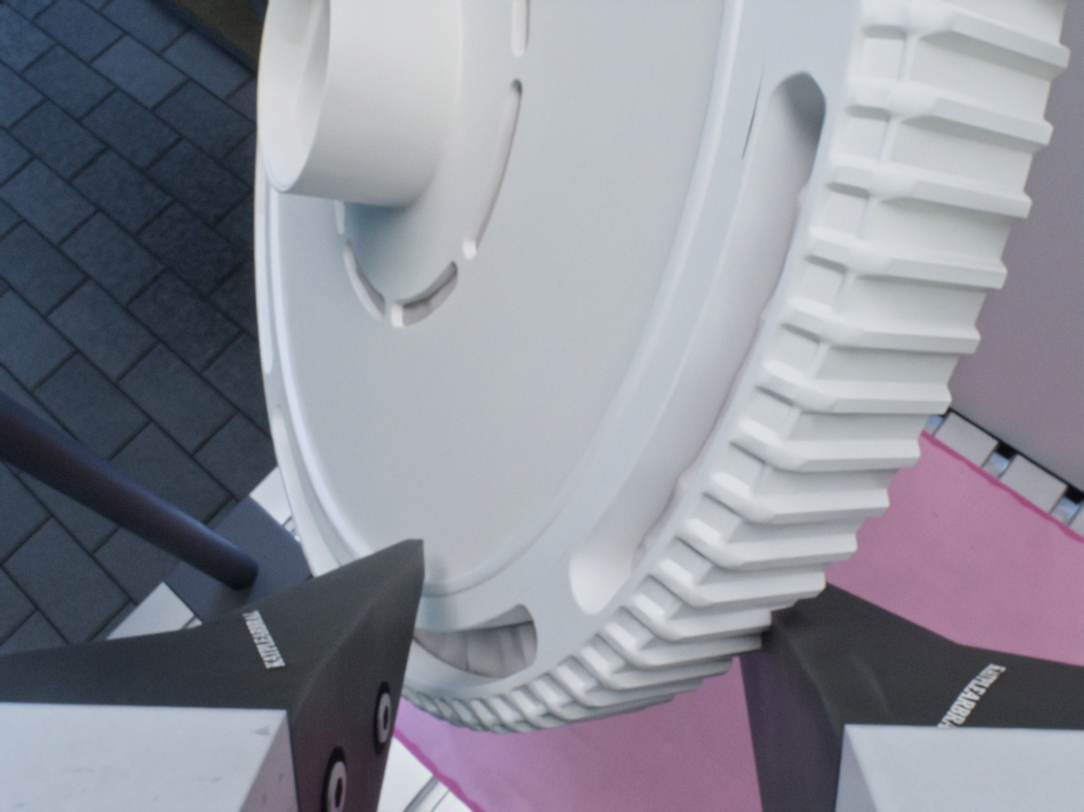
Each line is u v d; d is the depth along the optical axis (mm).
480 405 133
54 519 1452
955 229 83
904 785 69
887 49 76
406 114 140
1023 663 90
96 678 86
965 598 447
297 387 210
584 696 112
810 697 86
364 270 175
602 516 105
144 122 1775
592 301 110
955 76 77
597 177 110
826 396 82
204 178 1701
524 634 136
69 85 1841
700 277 92
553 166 118
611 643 104
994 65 79
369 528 169
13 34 1920
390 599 117
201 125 1756
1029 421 449
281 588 477
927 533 462
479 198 136
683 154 96
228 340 1549
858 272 79
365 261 175
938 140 78
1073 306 371
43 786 70
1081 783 69
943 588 450
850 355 83
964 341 87
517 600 120
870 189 77
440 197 147
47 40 1901
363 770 104
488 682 137
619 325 105
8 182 1752
